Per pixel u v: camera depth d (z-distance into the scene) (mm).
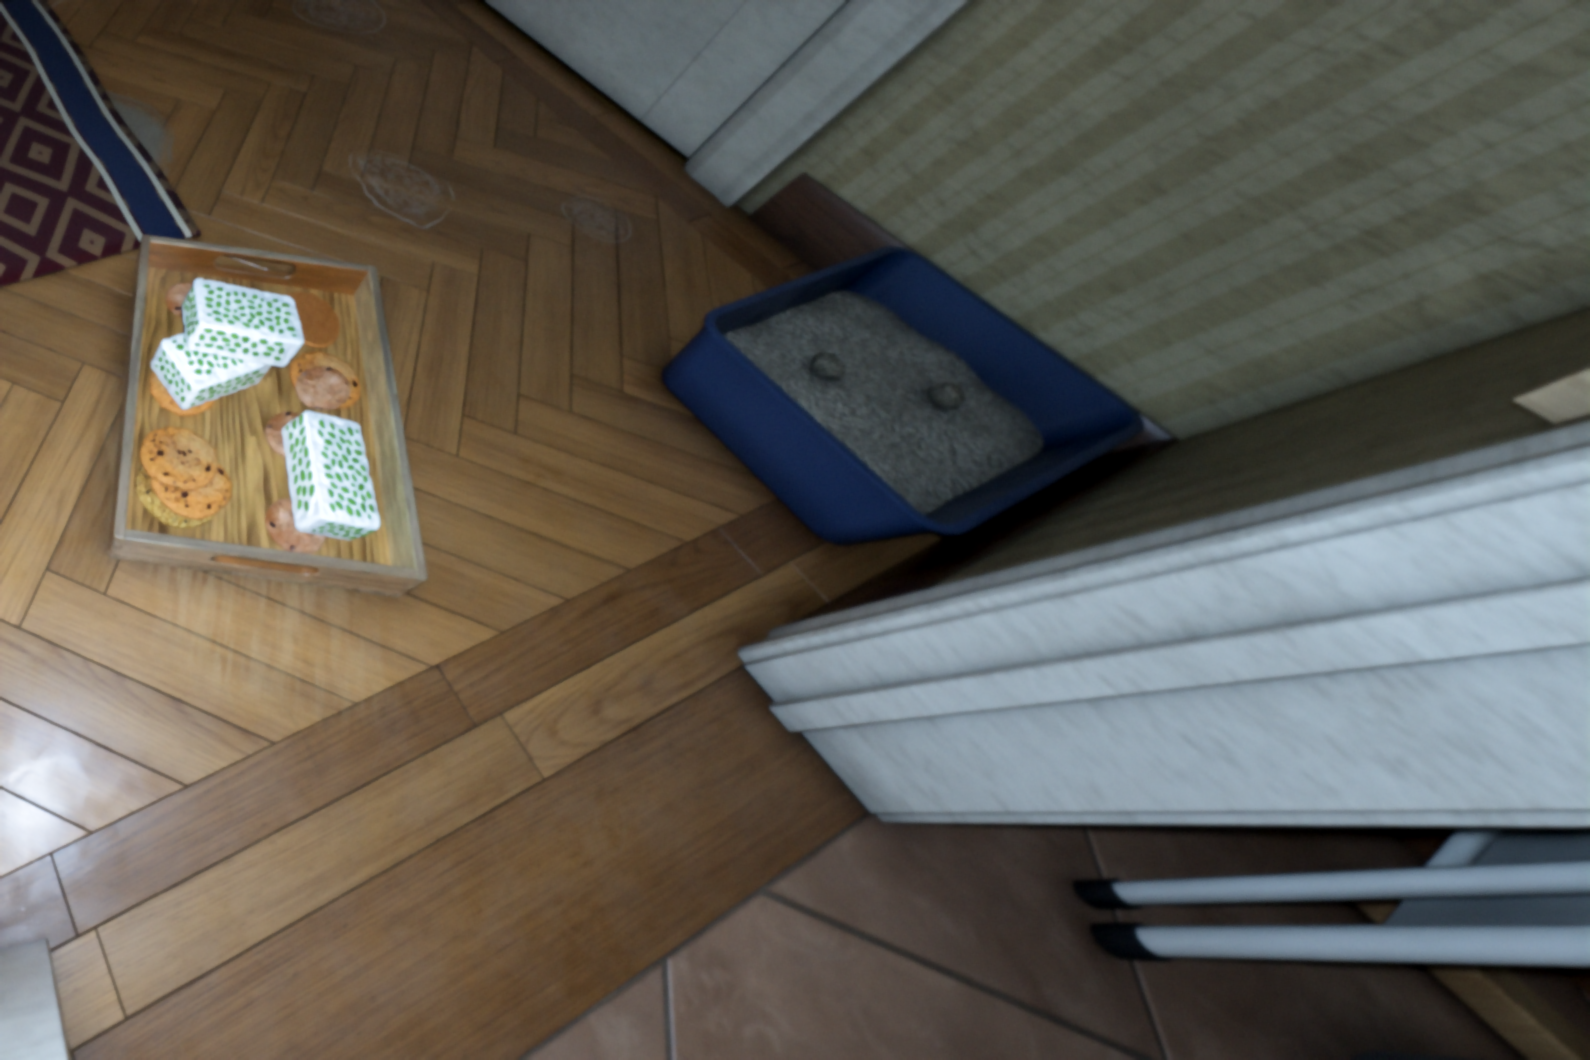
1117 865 645
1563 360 507
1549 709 355
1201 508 552
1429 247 658
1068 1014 580
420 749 656
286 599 726
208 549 685
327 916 580
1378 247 680
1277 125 709
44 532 748
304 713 666
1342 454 526
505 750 661
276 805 622
